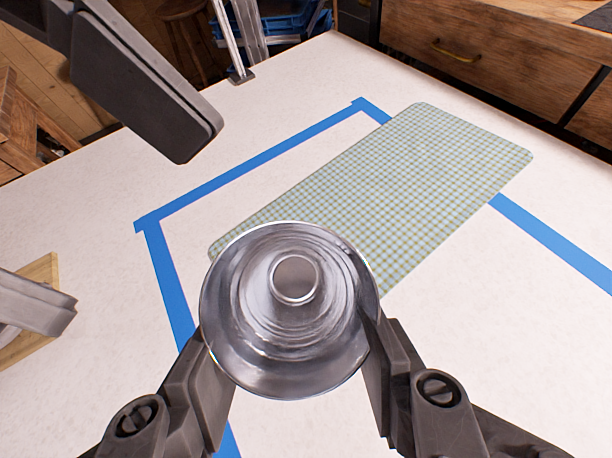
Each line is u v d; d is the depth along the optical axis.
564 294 0.338
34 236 0.540
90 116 2.000
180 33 1.944
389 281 0.378
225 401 0.085
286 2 1.180
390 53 0.982
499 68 0.555
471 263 0.378
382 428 0.072
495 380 0.302
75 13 0.059
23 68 1.639
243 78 0.727
